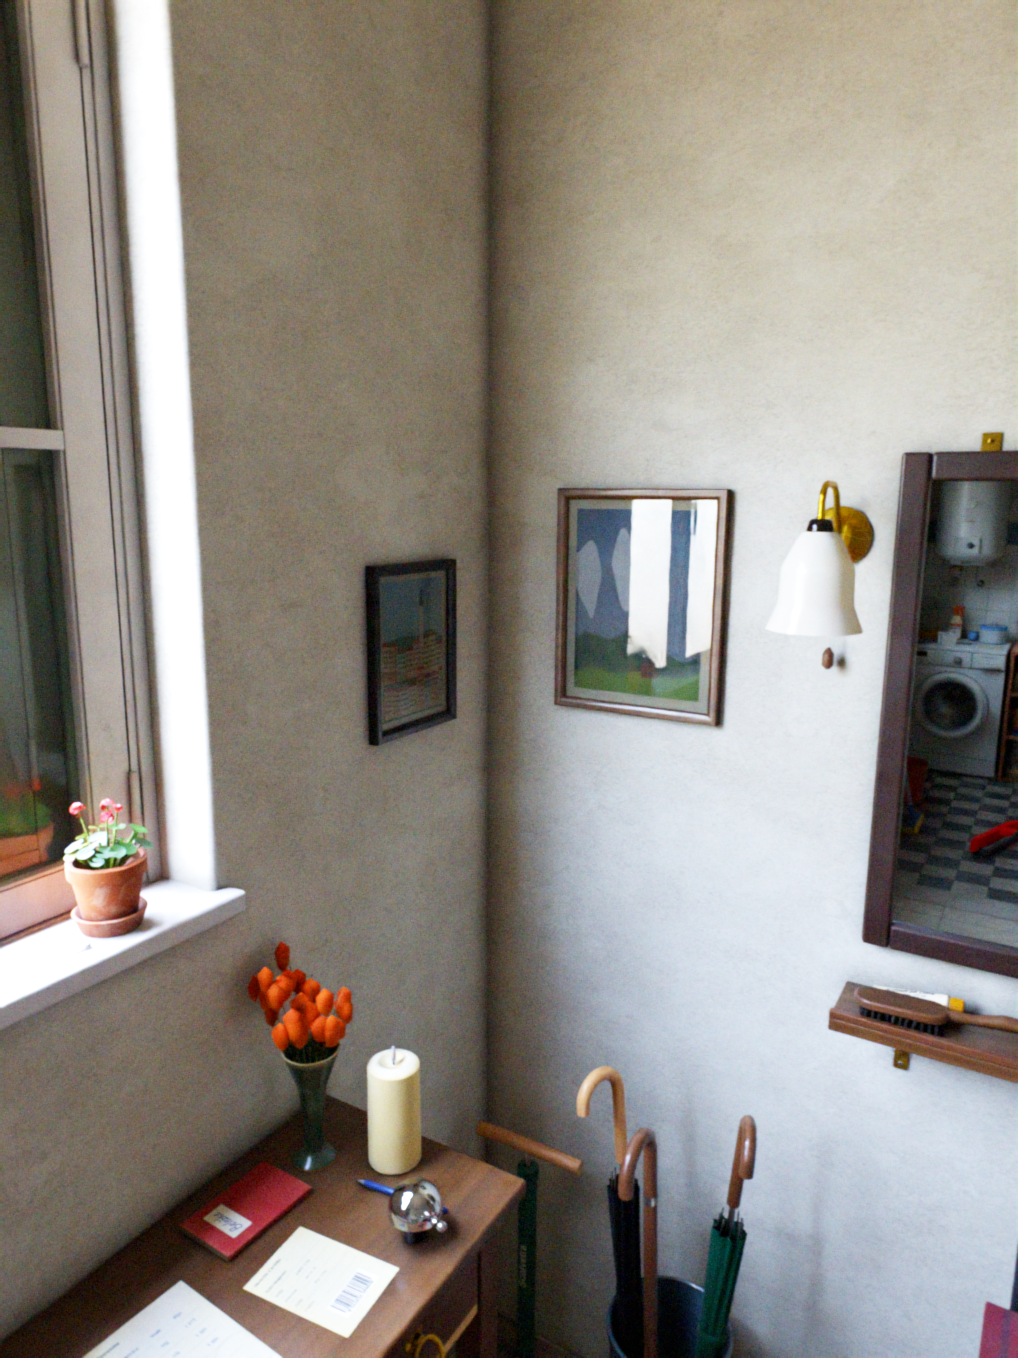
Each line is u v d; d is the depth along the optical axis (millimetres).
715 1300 1483
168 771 1238
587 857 1711
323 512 1333
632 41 1441
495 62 1561
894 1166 1506
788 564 1280
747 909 1567
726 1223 1495
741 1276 1683
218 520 1172
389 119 1367
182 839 1245
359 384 1370
